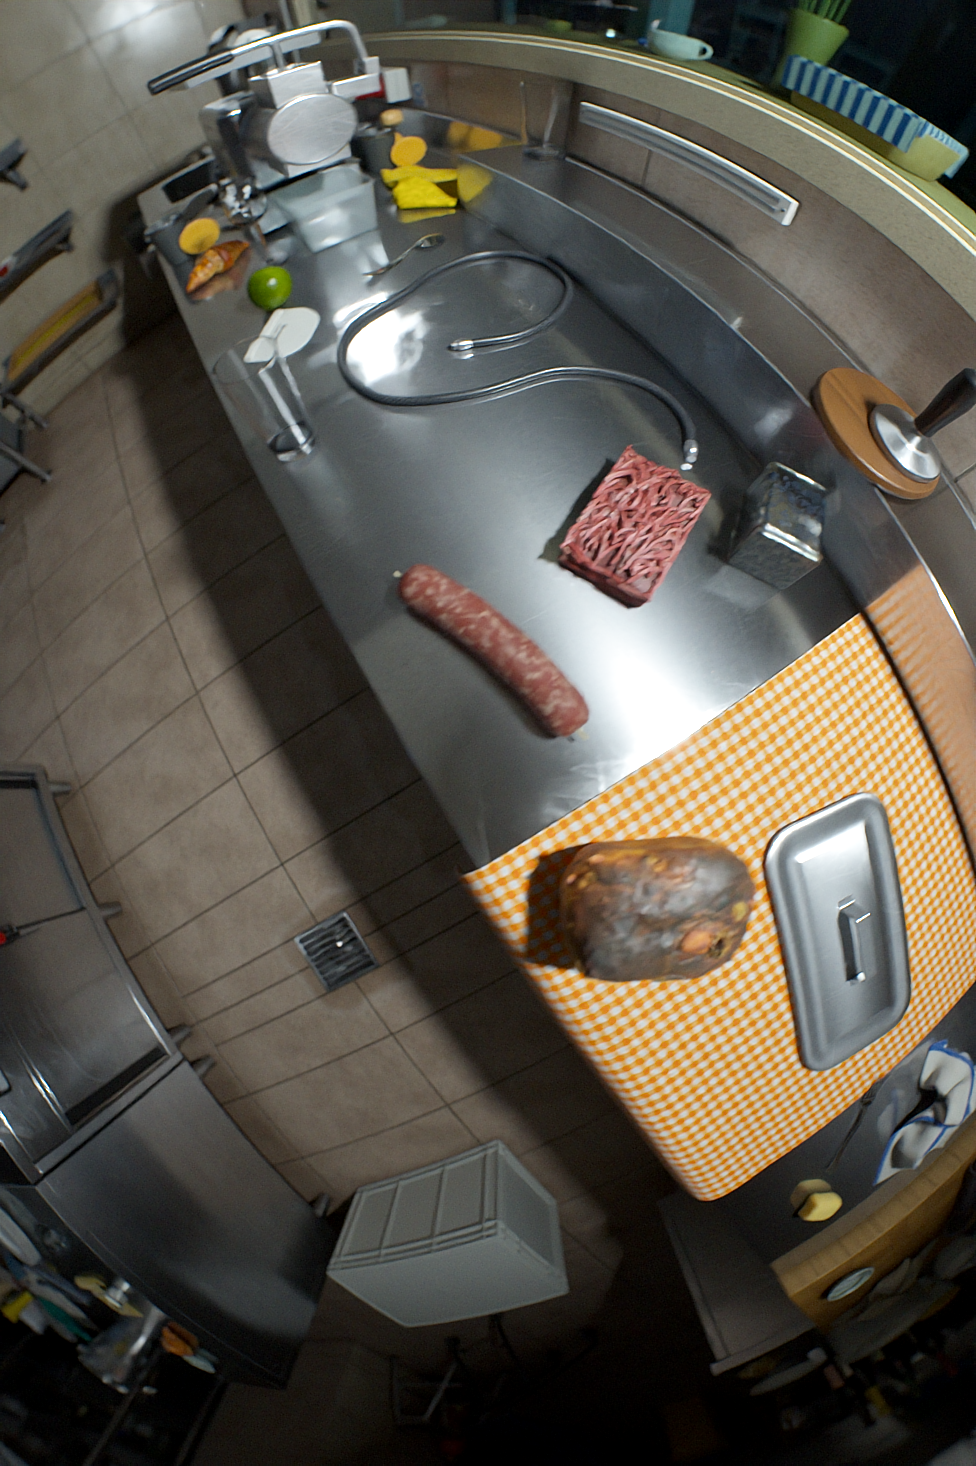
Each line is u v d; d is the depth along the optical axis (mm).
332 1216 1202
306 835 1321
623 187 401
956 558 350
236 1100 1246
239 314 512
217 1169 908
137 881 1309
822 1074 420
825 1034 418
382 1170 1226
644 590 439
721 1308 558
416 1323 773
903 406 348
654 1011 430
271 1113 1243
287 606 1376
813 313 378
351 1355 983
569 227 423
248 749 1342
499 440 484
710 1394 947
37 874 1002
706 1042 427
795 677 457
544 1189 1207
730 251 386
